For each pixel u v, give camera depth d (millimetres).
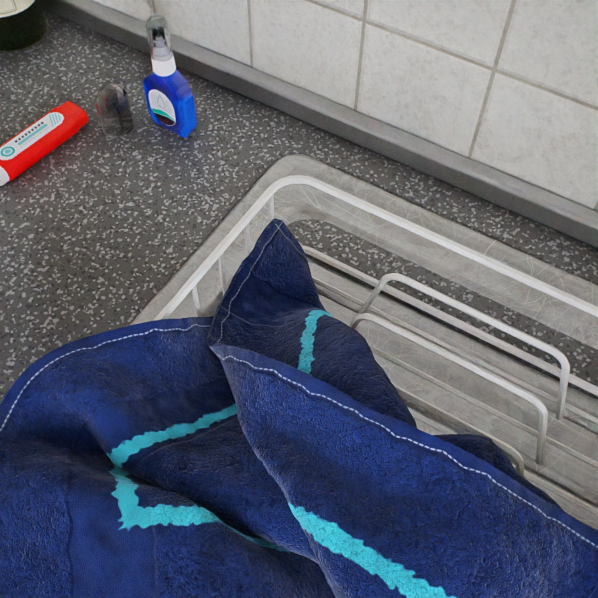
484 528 321
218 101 628
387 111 578
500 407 475
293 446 347
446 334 505
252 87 616
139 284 520
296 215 555
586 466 453
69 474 330
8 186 571
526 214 555
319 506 320
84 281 521
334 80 584
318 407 346
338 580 307
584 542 338
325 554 312
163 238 544
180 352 410
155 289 518
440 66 520
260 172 582
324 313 454
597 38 444
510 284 521
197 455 356
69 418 361
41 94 630
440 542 314
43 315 505
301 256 496
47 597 301
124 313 507
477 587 308
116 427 356
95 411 356
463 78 517
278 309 474
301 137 605
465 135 553
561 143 513
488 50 490
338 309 515
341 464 339
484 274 526
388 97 567
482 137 546
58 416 360
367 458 335
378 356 495
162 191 570
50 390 359
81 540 312
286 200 563
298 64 593
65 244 540
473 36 489
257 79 611
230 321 451
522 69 487
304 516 321
